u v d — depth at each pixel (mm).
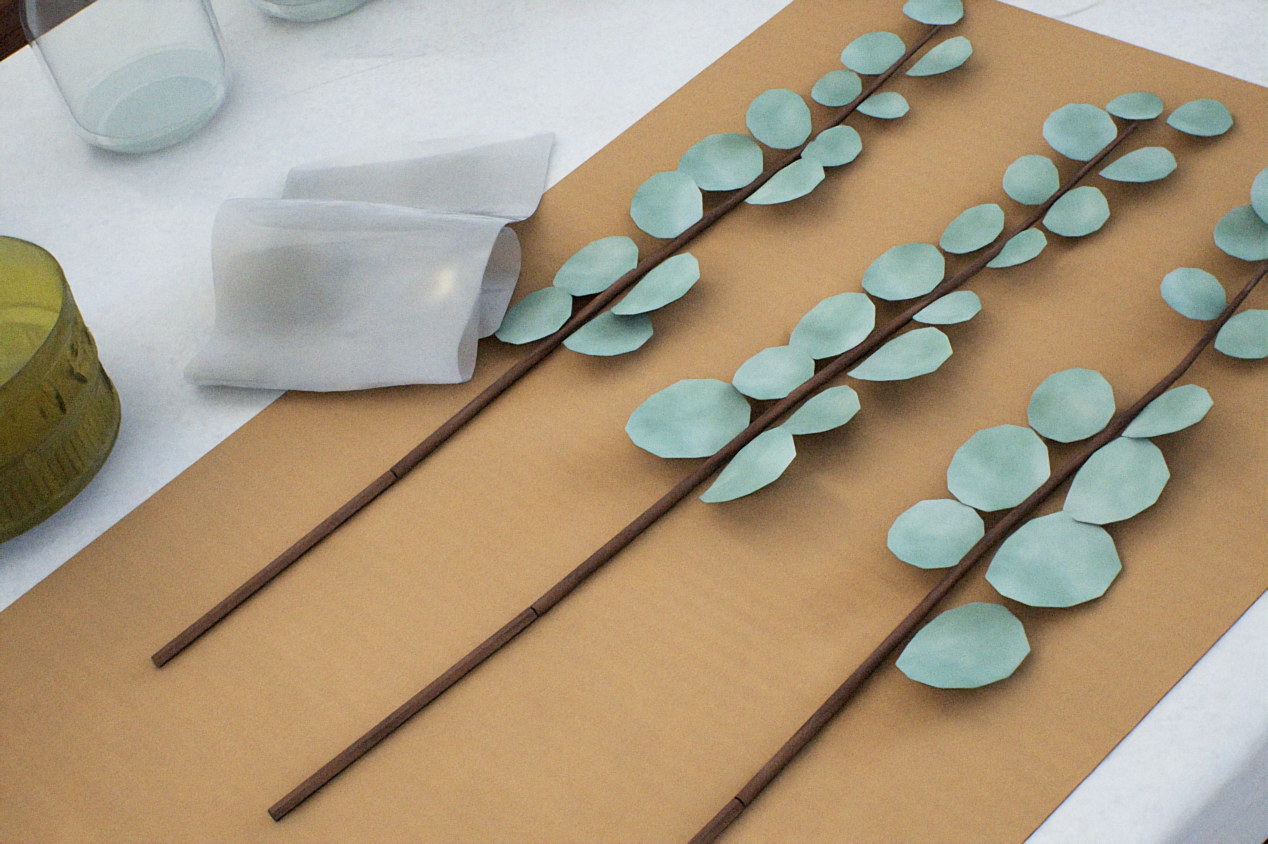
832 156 769
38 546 730
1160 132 744
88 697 674
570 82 848
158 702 665
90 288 826
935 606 621
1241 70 758
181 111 899
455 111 853
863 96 788
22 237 861
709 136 786
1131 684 586
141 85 920
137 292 818
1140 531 623
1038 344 686
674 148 801
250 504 719
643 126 815
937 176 755
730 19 853
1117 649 596
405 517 697
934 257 715
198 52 928
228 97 898
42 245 854
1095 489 631
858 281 726
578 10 883
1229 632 592
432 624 662
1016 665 593
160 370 781
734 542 656
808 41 829
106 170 881
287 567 694
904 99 782
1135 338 678
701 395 695
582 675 634
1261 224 690
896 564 635
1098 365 673
